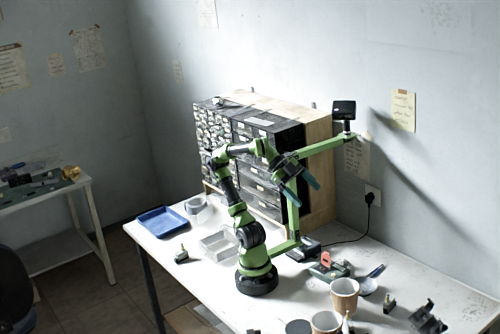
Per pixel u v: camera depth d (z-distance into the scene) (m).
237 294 1.899
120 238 3.852
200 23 2.772
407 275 1.894
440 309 1.698
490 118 1.542
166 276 3.336
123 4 3.533
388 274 1.914
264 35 2.347
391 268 1.946
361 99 1.976
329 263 1.924
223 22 2.589
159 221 2.478
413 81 1.743
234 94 2.560
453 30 1.549
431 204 1.853
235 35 2.539
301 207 2.198
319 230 2.261
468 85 1.570
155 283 3.275
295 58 2.220
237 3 2.437
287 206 1.985
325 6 1.969
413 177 1.884
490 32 1.449
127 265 3.499
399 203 1.987
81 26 3.394
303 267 2.017
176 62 3.155
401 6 1.679
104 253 3.191
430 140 1.765
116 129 3.756
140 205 4.051
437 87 1.669
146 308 3.044
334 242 2.159
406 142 1.859
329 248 2.121
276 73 2.366
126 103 3.751
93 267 3.511
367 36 1.846
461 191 1.722
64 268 3.529
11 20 3.104
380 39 1.801
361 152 2.070
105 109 3.662
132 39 3.618
